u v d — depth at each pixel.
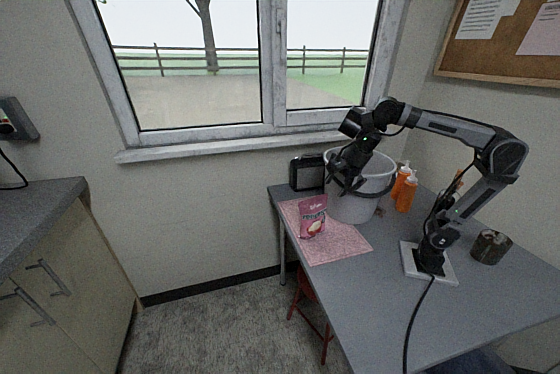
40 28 0.691
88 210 0.982
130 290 1.244
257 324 1.322
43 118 0.796
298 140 1.052
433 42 1.073
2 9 0.655
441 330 0.601
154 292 1.360
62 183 0.866
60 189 0.831
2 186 0.843
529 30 0.772
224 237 1.303
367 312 0.637
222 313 1.373
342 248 0.832
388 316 0.628
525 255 0.825
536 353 0.906
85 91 0.789
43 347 0.688
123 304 1.151
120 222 1.070
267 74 0.956
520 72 0.804
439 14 1.016
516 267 0.779
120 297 1.132
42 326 0.692
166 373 1.125
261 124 1.062
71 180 0.886
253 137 1.058
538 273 0.762
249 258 1.451
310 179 1.114
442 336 0.589
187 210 1.143
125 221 1.075
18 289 0.589
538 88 0.781
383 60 1.051
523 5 0.780
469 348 0.570
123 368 1.143
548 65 0.743
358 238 0.876
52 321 0.672
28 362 0.639
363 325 0.607
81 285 0.872
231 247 1.358
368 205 0.883
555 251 0.802
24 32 0.687
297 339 1.258
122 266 1.199
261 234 1.375
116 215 1.047
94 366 0.887
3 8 0.655
